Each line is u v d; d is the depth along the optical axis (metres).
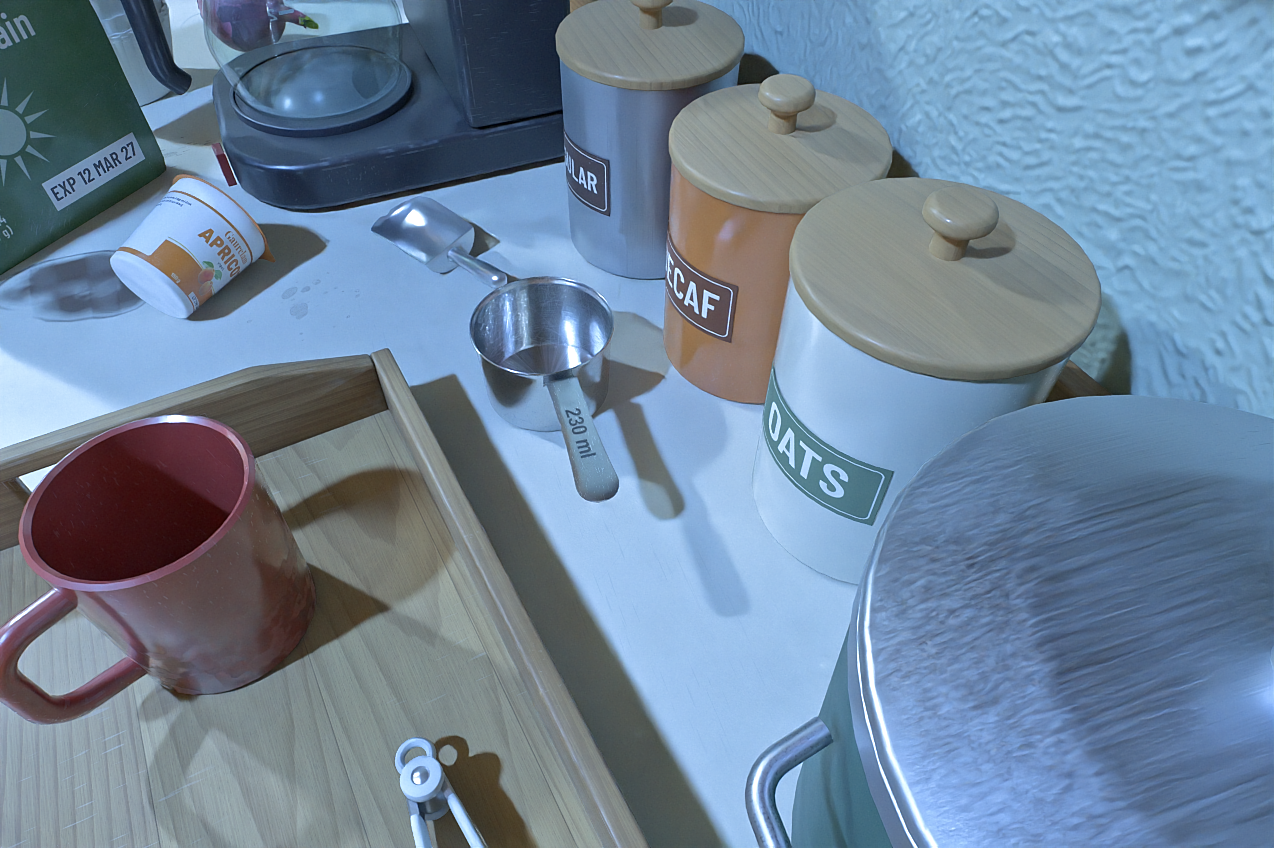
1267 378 0.336
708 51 0.475
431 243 0.586
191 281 0.509
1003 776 0.183
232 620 0.333
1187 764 0.180
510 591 0.360
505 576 0.365
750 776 0.225
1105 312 0.393
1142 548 0.215
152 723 0.357
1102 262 0.386
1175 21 0.321
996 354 0.296
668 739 0.364
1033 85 0.386
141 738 0.353
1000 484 0.235
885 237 0.334
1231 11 0.303
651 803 0.346
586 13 0.505
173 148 0.665
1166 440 0.245
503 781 0.343
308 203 0.598
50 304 0.542
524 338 0.513
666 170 0.502
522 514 0.440
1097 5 0.346
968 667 0.199
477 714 0.361
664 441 0.474
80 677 0.370
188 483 0.370
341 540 0.417
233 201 0.522
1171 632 0.200
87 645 0.380
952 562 0.219
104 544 0.353
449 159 0.615
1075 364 0.413
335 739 0.353
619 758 0.358
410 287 0.559
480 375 0.506
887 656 0.205
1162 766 0.180
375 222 0.597
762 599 0.409
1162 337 0.371
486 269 0.538
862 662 0.208
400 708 0.362
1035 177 0.402
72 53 0.551
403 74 0.653
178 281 0.503
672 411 0.489
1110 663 0.195
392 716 0.360
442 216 0.585
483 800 0.338
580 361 0.512
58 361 0.509
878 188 0.362
